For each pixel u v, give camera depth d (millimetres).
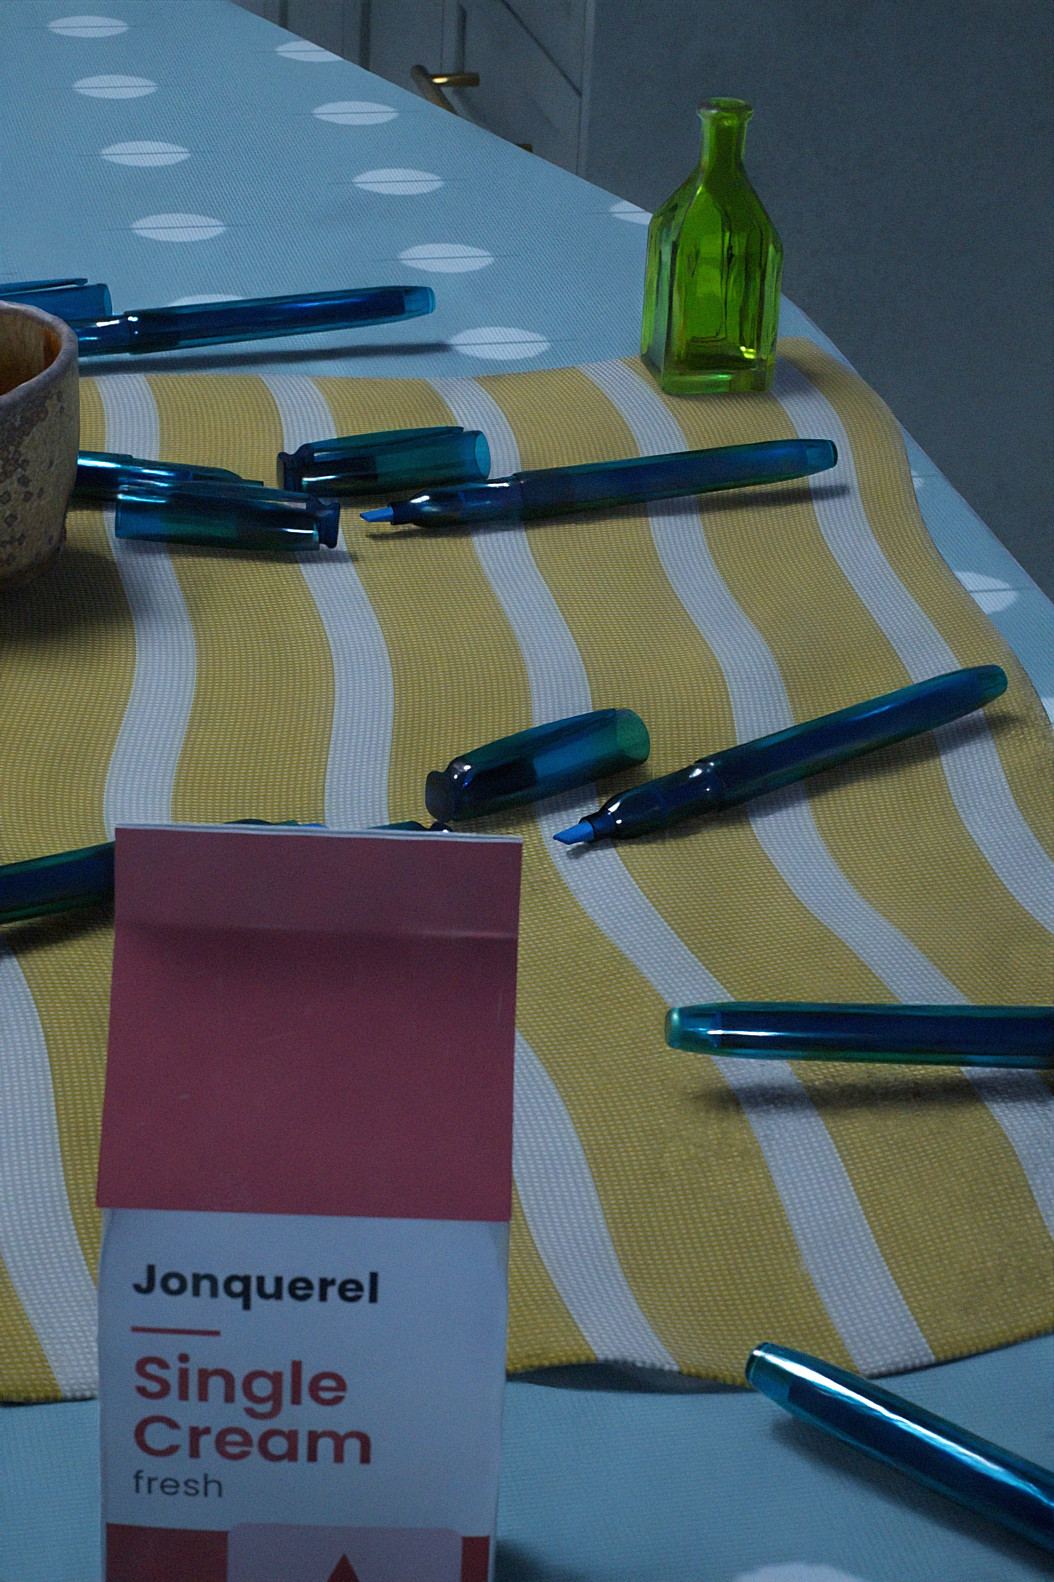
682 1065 710
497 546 926
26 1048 707
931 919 765
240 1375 506
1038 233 2395
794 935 756
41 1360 617
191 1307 501
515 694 852
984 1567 582
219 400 1004
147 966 503
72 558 909
